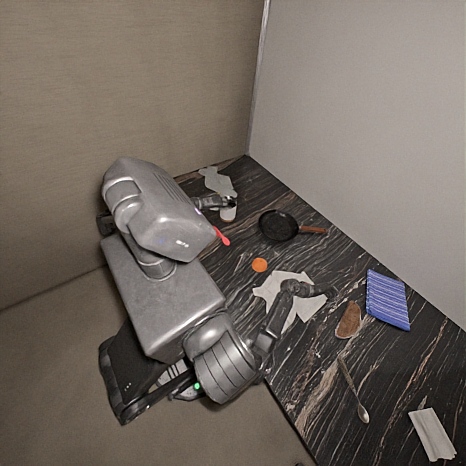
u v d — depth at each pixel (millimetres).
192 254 292
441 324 847
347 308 845
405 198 815
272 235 1070
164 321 355
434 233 783
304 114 1027
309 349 754
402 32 634
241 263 960
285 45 959
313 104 966
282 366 715
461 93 589
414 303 896
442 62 594
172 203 260
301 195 1275
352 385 678
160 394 764
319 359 736
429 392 698
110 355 744
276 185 1344
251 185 1326
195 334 370
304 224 1144
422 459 596
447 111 626
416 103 675
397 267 959
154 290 387
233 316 808
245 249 1011
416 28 608
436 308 889
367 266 999
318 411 646
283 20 919
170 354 409
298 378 697
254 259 979
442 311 876
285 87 1052
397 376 721
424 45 609
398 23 634
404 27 627
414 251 869
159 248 248
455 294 810
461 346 798
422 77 639
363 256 1035
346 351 759
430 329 831
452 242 749
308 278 929
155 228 229
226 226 1095
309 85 944
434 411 667
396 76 688
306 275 933
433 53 601
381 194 883
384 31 666
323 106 931
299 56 927
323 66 861
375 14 667
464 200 677
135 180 263
